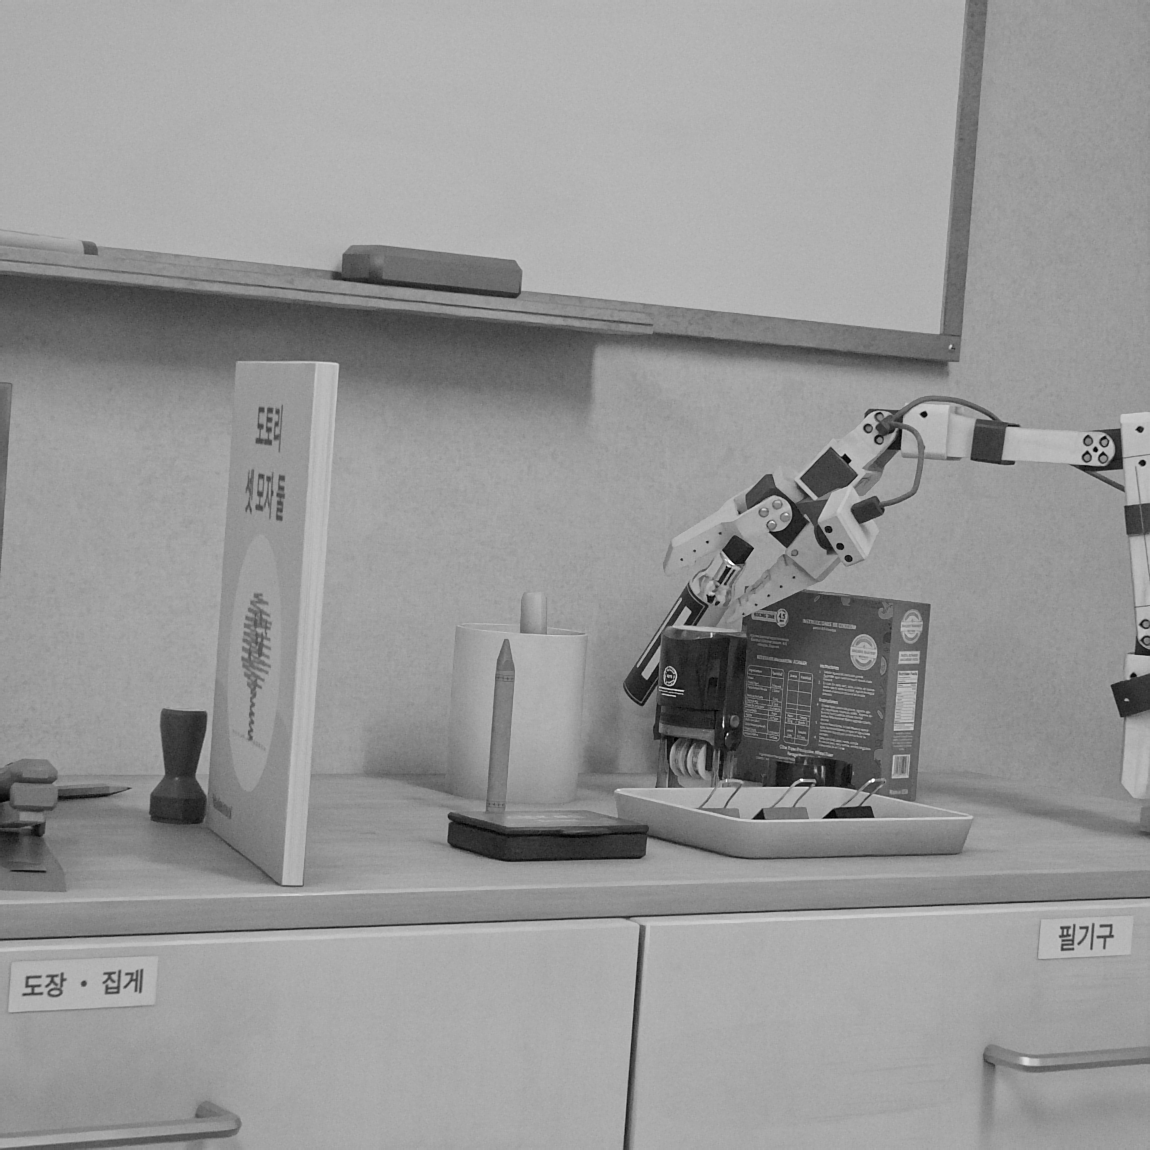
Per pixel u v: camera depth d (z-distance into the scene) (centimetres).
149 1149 140.0
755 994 159.6
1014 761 229.0
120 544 185.5
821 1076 162.6
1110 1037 174.7
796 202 211.3
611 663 207.1
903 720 201.5
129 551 185.8
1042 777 230.8
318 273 189.9
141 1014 139.2
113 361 184.2
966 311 222.6
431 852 162.4
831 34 211.9
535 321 193.5
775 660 206.7
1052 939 171.4
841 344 214.2
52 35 178.9
